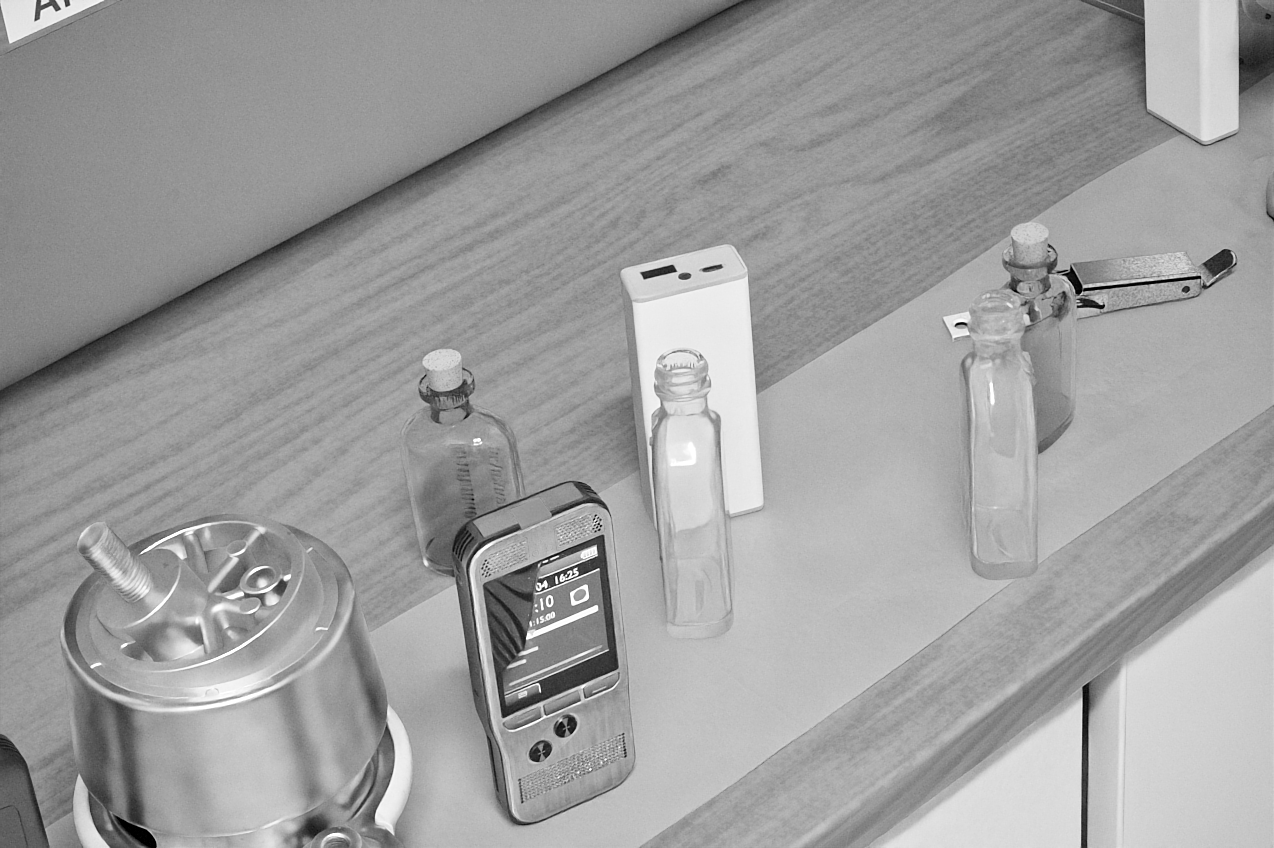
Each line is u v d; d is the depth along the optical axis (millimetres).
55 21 958
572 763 1015
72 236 1255
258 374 1253
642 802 1028
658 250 1303
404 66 1344
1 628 1133
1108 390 1194
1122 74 1390
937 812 1079
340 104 1327
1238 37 1311
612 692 1009
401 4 1328
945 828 1087
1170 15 1316
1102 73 1392
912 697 1060
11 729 1086
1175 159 1325
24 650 1121
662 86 1416
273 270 1316
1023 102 1377
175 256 1298
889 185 1330
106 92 1237
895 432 1181
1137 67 1394
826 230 1305
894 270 1276
